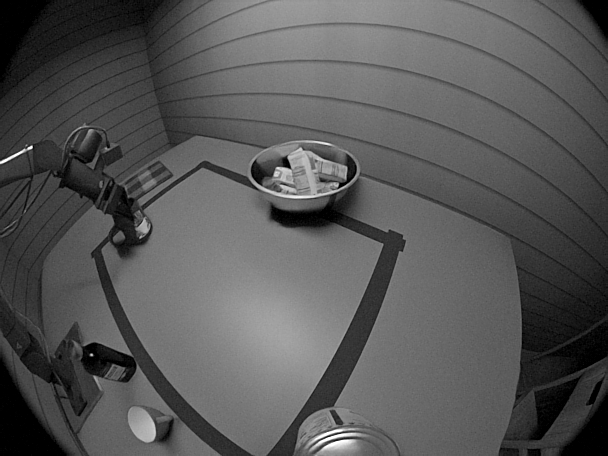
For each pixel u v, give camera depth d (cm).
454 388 17.8
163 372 18.9
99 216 44.3
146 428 9.1
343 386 21.0
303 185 37.6
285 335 26.9
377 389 20.3
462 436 10.4
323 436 9.8
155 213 45.9
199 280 32.8
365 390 20.3
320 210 41.3
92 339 17.2
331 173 44.6
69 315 17.7
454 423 12.9
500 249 37.7
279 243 40.2
